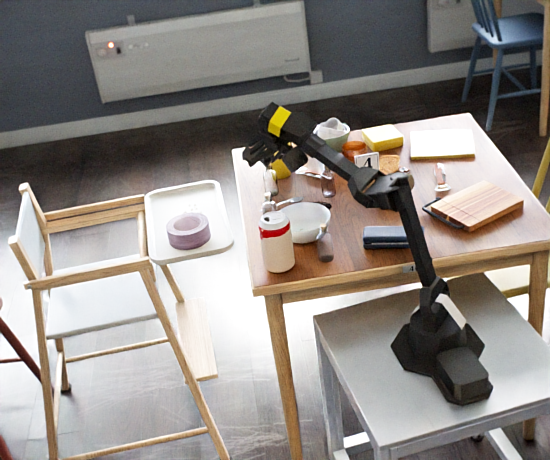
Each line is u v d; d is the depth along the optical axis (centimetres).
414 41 469.5
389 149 253.1
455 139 250.9
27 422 275.1
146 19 445.5
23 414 278.7
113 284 241.3
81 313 230.7
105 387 285.6
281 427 259.4
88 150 457.4
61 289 242.3
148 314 226.6
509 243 202.1
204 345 249.0
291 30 448.0
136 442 240.9
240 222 370.8
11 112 464.3
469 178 231.9
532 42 398.4
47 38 444.8
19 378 295.2
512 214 213.2
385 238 204.4
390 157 241.9
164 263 214.8
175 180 413.7
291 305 313.3
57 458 236.5
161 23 439.6
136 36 440.1
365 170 179.0
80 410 277.1
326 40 463.2
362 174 177.7
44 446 264.6
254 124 461.0
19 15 436.7
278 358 214.7
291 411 225.2
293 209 219.0
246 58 453.3
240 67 455.6
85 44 448.8
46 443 265.6
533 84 452.3
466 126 260.4
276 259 199.6
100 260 357.1
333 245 210.6
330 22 458.1
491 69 442.9
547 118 424.1
